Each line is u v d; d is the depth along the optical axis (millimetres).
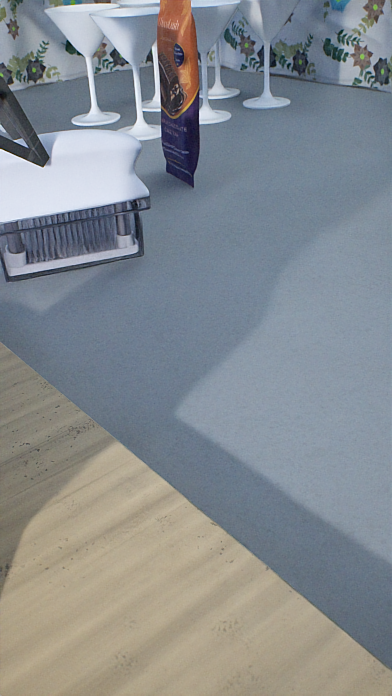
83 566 298
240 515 341
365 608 291
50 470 353
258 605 277
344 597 297
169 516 321
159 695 246
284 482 360
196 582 288
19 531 318
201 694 245
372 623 285
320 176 796
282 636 264
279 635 264
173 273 589
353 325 497
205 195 759
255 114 1079
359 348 470
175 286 567
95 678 253
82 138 553
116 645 264
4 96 490
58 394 412
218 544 305
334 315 511
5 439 377
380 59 1172
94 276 591
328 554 317
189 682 250
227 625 269
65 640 267
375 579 304
